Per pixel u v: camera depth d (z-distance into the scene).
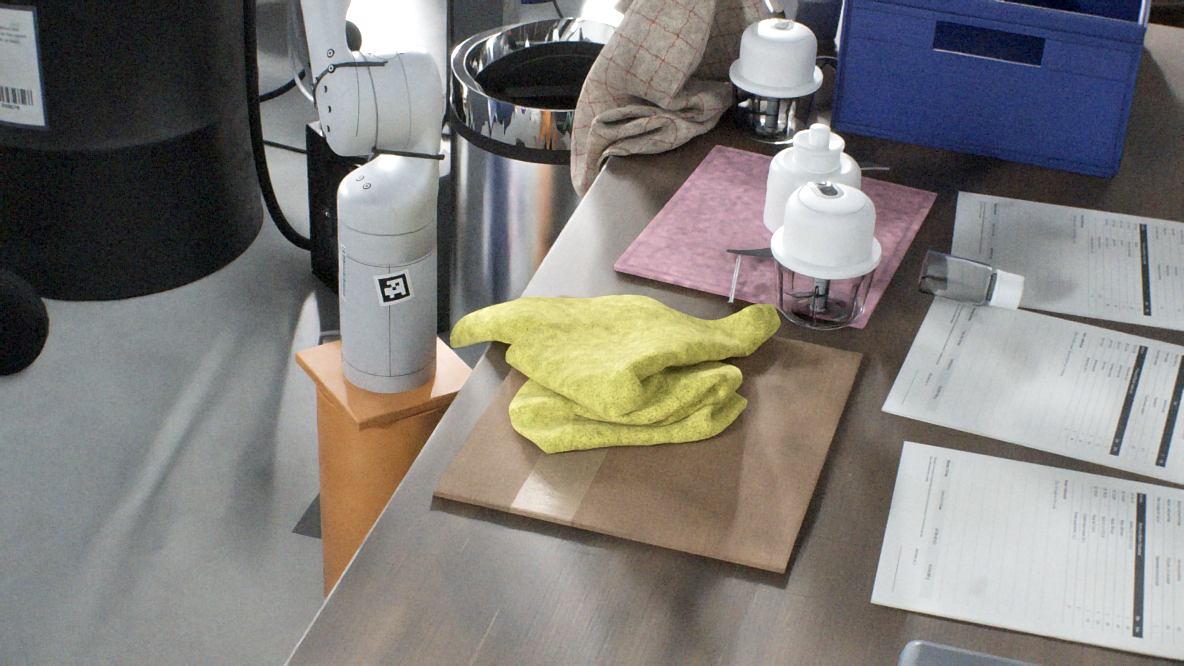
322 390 1.896
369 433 1.875
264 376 3.252
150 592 2.772
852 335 1.721
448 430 1.570
